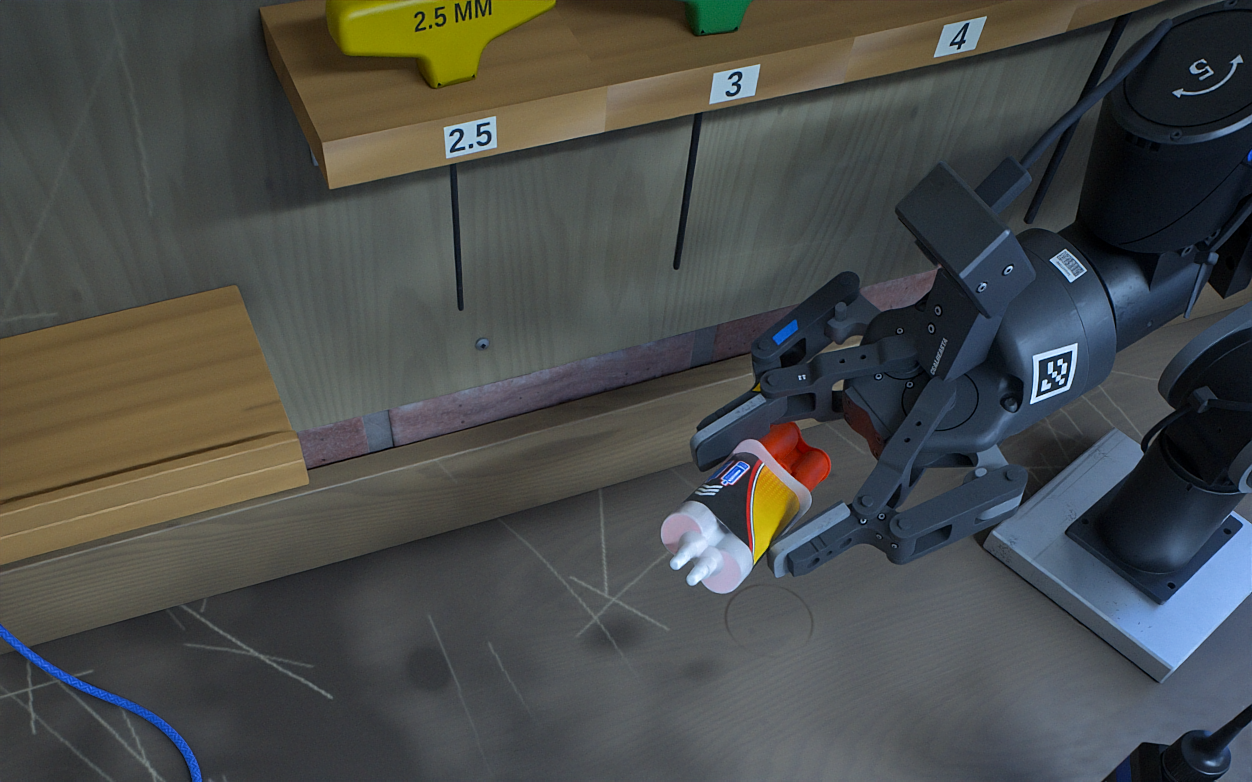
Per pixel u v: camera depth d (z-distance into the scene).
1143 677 0.719
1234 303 0.879
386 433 0.686
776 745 0.684
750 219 0.603
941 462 0.485
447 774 0.664
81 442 0.470
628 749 0.678
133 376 0.489
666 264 0.608
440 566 0.735
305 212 0.501
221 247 0.500
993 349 0.463
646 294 0.621
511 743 0.676
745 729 0.688
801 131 0.566
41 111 0.425
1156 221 0.432
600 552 0.746
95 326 0.502
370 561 0.734
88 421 0.476
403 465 0.681
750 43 0.427
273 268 0.519
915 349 0.476
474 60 0.400
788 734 0.688
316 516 0.688
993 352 0.465
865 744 0.687
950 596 0.742
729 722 0.690
